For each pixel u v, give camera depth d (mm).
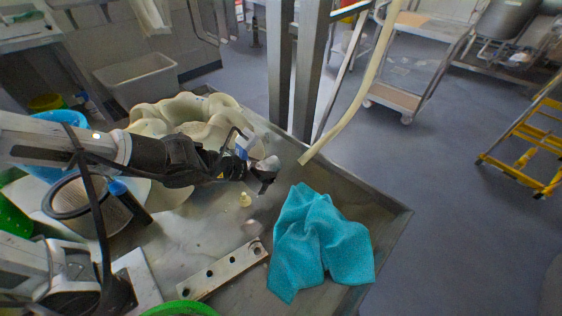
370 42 3650
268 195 619
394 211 589
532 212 1553
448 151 1949
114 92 1809
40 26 1373
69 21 1725
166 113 631
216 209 589
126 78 2100
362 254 511
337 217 543
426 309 1154
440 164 1843
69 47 1797
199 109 673
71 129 242
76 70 1463
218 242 530
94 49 1913
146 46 2182
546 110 2401
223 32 2271
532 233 1448
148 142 296
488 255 1347
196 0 2301
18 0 1508
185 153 342
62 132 233
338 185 644
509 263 1318
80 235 518
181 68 2544
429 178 1741
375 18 1824
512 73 2650
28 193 618
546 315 989
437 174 1770
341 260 502
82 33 1810
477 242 1400
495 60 2539
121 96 1847
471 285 1234
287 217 536
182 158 326
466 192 1657
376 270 467
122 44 2037
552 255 1355
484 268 1296
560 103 1340
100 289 344
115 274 419
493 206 1580
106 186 497
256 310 440
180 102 650
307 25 554
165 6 2012
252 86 2640
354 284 463
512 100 2526
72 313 327
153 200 603
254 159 534
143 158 286
